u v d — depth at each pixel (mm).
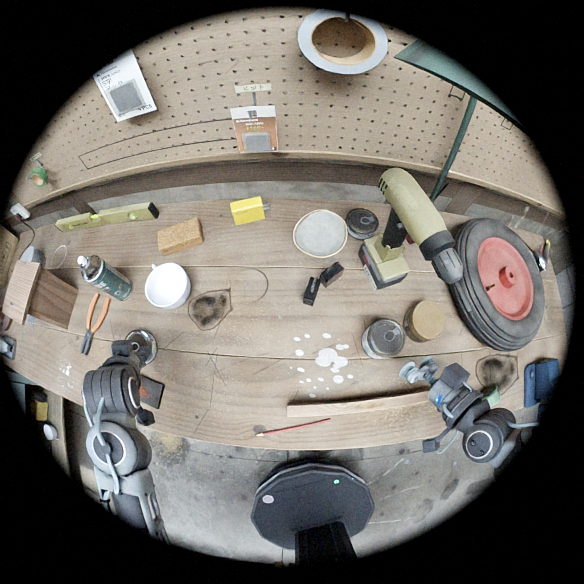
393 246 449
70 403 1179
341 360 490
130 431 223
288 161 519
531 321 410
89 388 228
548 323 478
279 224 608
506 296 468
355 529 722
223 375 486
